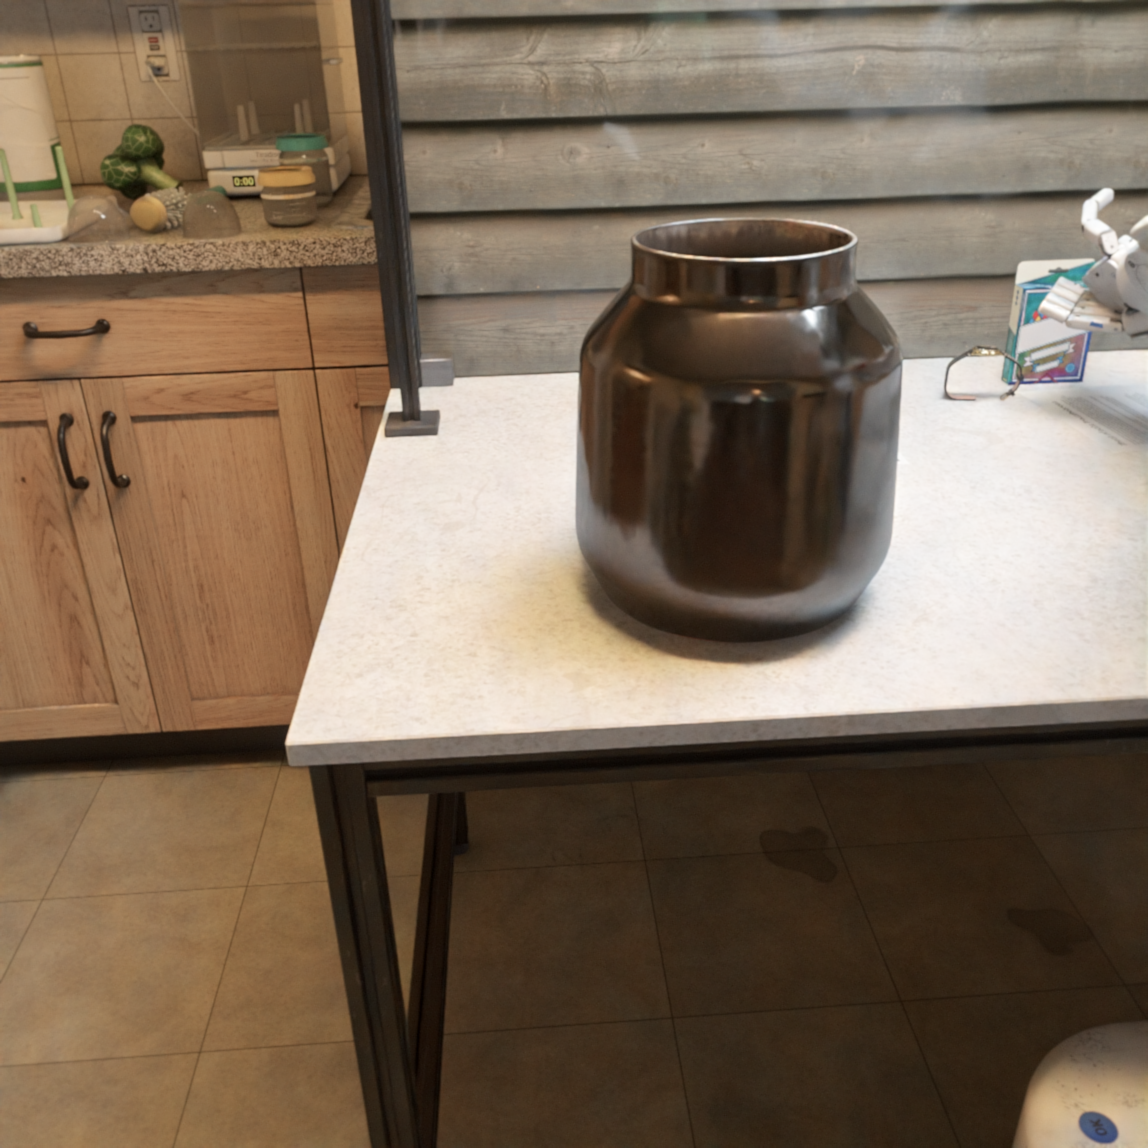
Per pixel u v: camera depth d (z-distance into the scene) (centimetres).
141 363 161.2
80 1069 142.0
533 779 77.9
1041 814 181.7
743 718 75.6
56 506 170.9
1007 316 147.1
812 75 132.3
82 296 156.4
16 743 197.8
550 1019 147.3
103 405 163.5
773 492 75.5
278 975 155.1
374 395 165.7
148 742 199.6
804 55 131.3
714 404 73.5
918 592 90.8
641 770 78.2
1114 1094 92.1
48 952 159.8
